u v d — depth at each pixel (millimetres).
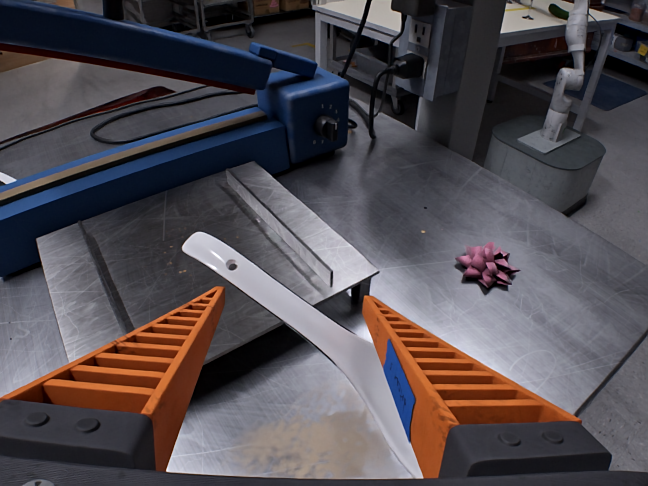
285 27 4467
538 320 364
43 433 72
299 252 367
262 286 184
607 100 3148
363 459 275
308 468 270
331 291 341
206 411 299
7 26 299
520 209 487
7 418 74
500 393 109
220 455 275
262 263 364
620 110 3058
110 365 107
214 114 664
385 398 185
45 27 317
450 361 126
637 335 350
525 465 80
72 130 630
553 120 1853
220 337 306
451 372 118
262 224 403
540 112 2921
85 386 91
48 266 356
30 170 543
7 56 4058
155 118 656
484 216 475
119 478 62
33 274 396
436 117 604
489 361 333
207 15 4415
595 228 1932
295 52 3780
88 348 295
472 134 628
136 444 75
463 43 508
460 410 99
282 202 430
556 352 339
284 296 184
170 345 119
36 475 59
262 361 332
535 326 359
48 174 421
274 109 511
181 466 268
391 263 416
